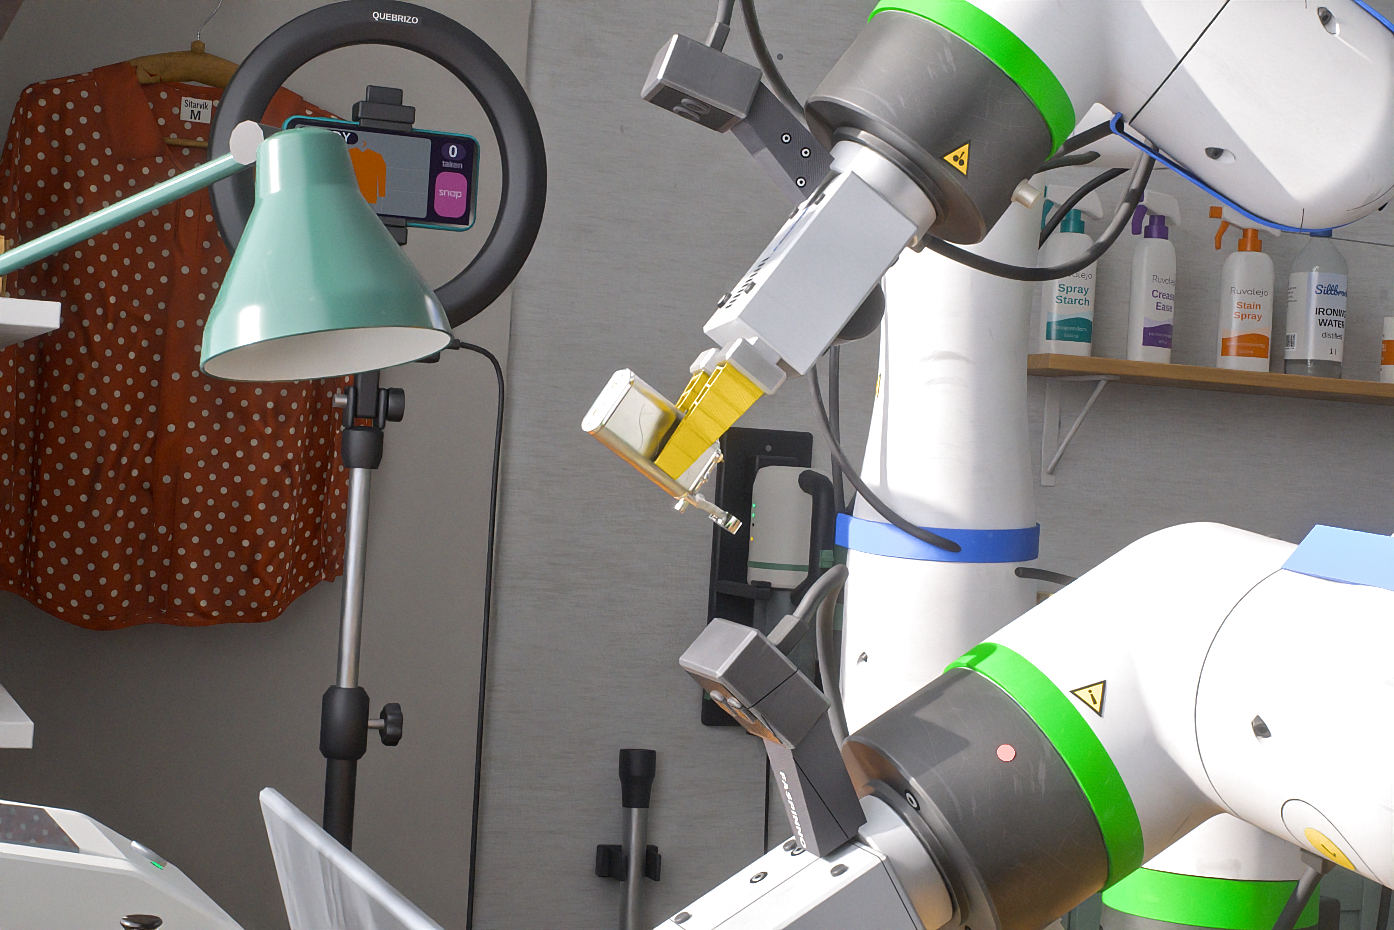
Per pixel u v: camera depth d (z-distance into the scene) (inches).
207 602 107.96
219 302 44.89
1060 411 129.88
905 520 58.70
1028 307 59.77
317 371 48.16
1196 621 34.11
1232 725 32.86
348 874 23.63
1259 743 32.32
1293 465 135.26
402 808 115.84
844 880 33.69
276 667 113.54
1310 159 40.77
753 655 33.48
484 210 116.80
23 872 40.66
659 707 121.91
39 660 109.65
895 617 59.06
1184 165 42.64
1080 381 130.29
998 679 34.83
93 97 105.95
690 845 122.64
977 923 34.71
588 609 120.47
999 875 33.70
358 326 43.70
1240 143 41.14
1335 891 116.91
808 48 124.24
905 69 40.22
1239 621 33.37
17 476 105.90
